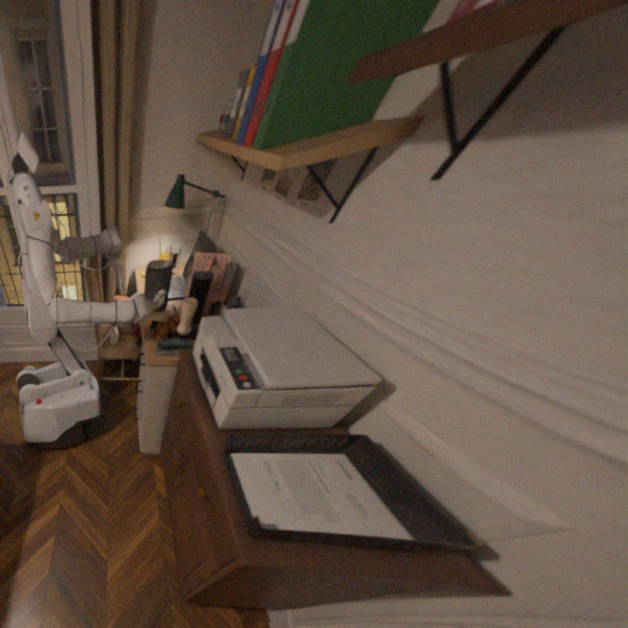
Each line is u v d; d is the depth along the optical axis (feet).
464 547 1.595
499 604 1.745
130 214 5.374
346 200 2.670
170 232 5.602
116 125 4.380
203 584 2.609
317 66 2.355
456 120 2.033
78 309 3.244
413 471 2.026
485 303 1.778
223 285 4.369
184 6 4.006
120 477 5.242
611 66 1.607
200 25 4.086
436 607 1.983
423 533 1.769
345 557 1.737
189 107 4.498
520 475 1.647
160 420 4.607
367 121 2.556
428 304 2.003
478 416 1.769
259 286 3.904
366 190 2.501
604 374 1.478
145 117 4.557
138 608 3.800
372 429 2.279
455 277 1.900
